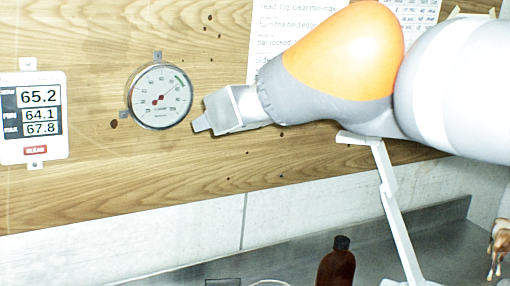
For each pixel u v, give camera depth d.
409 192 1.416
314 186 1.214
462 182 1.533
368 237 1.366
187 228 1.067
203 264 1.102
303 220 1.238
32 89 0.775
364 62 0.586
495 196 1.663
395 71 0.604
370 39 0.578
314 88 0.627
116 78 0.858
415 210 1.431
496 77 0.416
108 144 0.894
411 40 1.180
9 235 0.877
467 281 1.266
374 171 1.306
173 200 1.007
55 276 0.951
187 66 0.917
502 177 1.642
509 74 0.413
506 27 0.442
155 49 0.874
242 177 1.075
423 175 1.420
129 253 1.016
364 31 0.581
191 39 0.901
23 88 0.768
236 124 0.680
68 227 0.928
